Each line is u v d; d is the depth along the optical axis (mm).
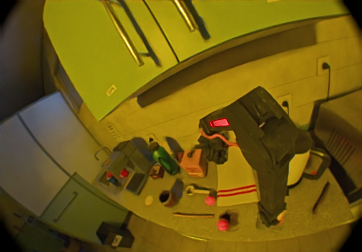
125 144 610
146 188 613
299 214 146
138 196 575
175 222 355
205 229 284
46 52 523
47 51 513
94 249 740
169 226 346
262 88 128
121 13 116
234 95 430
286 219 164
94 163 1109
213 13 97
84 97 282
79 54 183
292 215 160
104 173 1098
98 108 291
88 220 726
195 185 488
